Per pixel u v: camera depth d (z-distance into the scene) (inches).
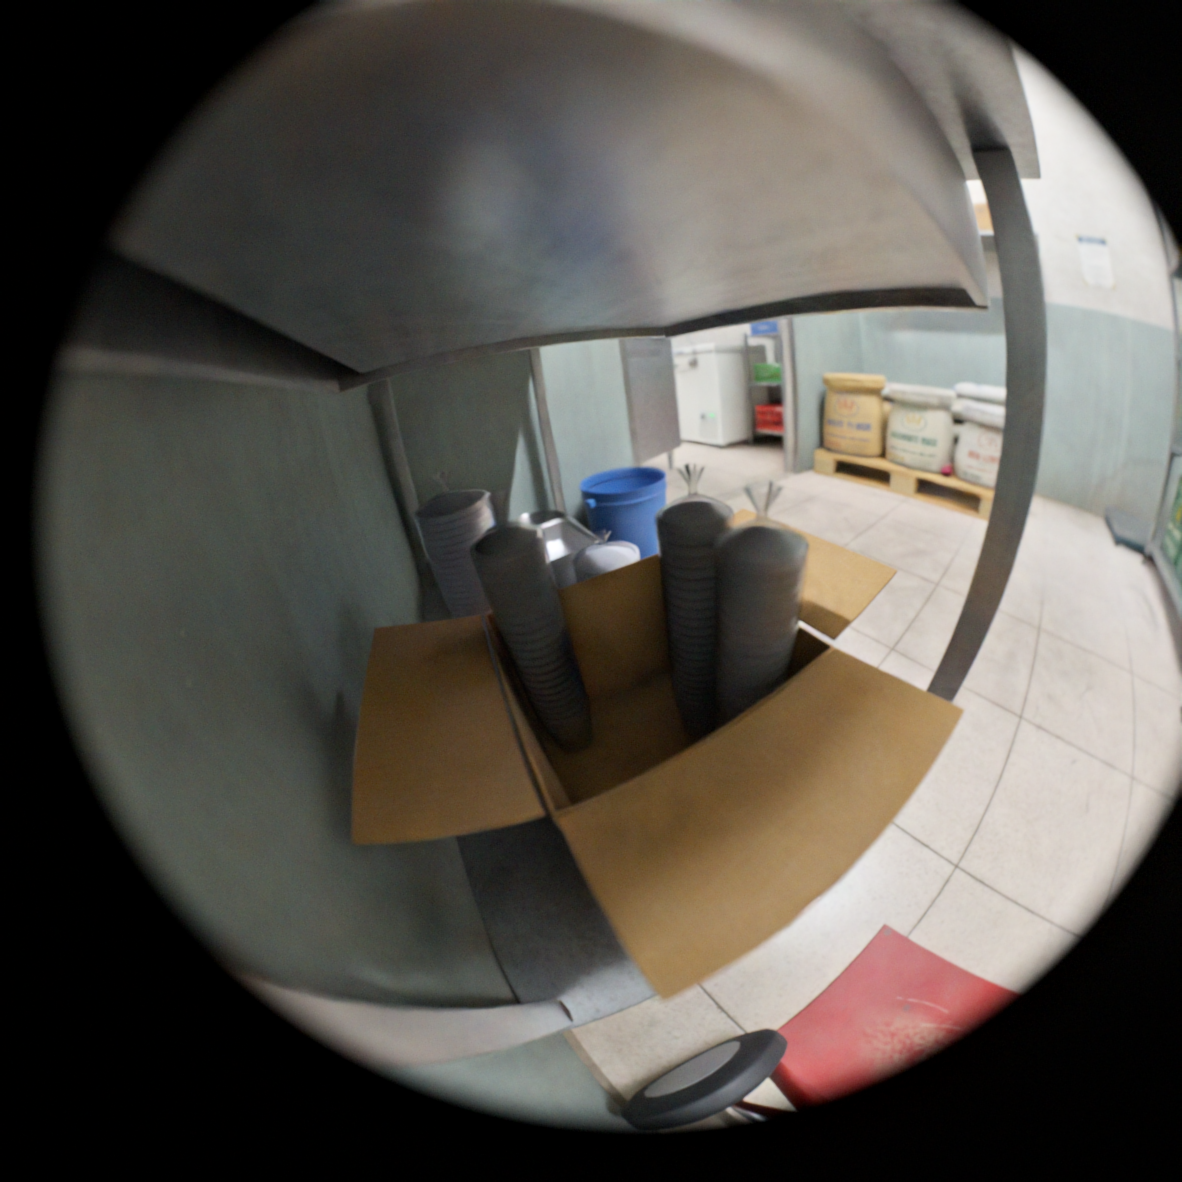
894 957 5.76
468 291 7.20
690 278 9.32
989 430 43.48
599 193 3.84
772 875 4.60
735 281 9.77
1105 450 31.79
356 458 25.78
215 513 6.07
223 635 5.26
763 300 12.86
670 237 5.92
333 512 17.75
